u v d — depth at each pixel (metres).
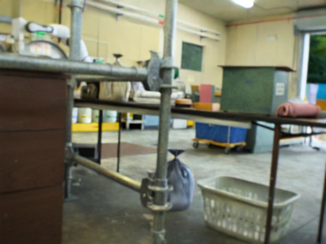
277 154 1.324
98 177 3.036
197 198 2.584
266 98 1.373
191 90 8.935
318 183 3.286
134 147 4.818
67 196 2.363
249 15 9.390
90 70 1.206
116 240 1.753
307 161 4.536
